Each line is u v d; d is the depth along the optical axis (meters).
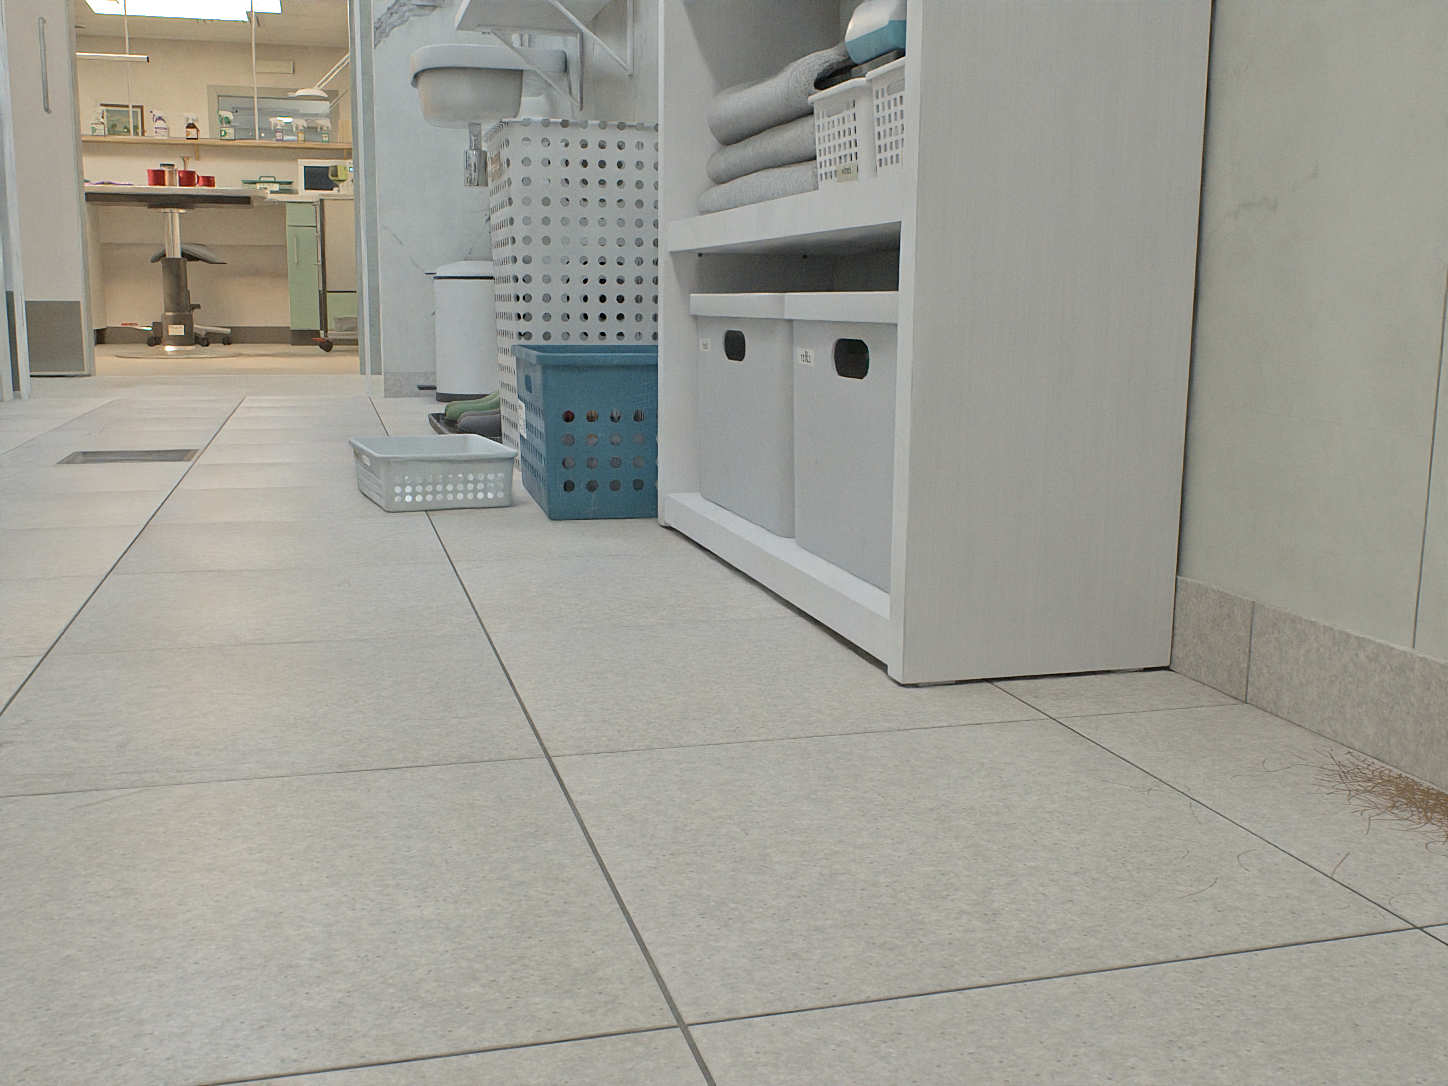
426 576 1.471
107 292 8.876
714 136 1.685
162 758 0.881
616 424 1.844
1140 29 1.019
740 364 1.549
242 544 1.653
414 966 0.609
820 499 1.324
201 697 1.017
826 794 0.829
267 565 1.524
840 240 1.369
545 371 1.814
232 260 9.041
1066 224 1.029
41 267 4.999
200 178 7.046
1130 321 1.056
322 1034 0.551
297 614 1.288
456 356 3.928
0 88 3.803
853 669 1.113
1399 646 0.882
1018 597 1.071
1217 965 0.616
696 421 1.781
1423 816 0.798
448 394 3.957
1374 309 0.895
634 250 2.302
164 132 8.719
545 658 1.138
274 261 9.110
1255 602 1.013
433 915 0.660
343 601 1.346
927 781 0.853
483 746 0.912
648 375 1.841
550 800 0.814
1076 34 1.006
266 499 2.026
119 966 0.605
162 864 0.715
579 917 0.660
